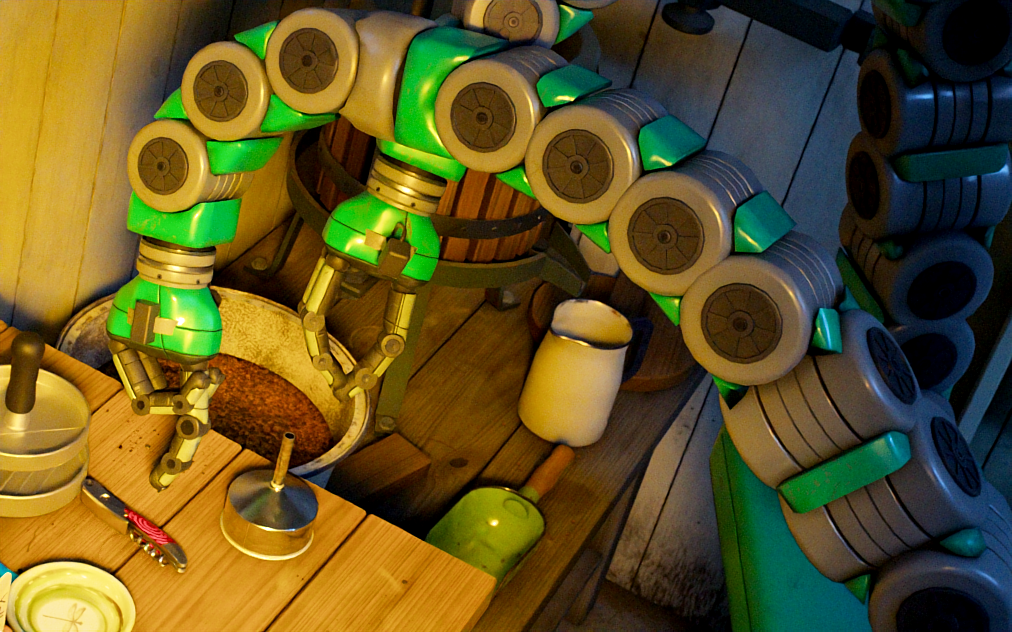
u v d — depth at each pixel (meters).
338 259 1.498
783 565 1.658
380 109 1.362
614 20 2.555
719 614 2.864
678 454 2.784
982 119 1.552
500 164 1.325
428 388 2.387
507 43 1.391
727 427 1.296
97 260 2.172
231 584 1.511
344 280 2.195
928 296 1.624
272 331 2.130
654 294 1.300
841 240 1.711
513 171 1.327
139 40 2.031
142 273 1.476
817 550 1.293
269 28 1.399
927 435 1.263
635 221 1.283
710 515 2.800
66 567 1.457
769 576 1.644
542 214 2.275
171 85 2.151
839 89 2.449
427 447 2.288
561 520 2.228
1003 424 2.532
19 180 1.923
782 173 2.532
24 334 1.500
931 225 1.601
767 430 1.279
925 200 1.584
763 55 2.478
